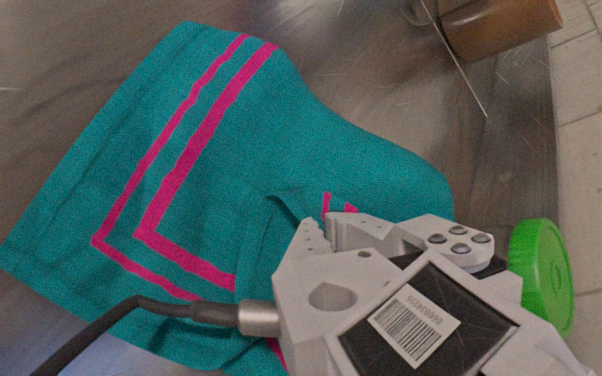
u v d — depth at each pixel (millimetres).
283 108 177
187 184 119
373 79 276
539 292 126
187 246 106
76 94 98
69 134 89
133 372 62
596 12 569
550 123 361
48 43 94
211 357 83
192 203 118
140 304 63
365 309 57
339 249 135
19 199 63
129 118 112
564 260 172
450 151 329
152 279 88
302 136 176
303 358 53
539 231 154
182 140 125
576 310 173
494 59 578
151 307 63
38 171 74
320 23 250
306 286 72
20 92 78
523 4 393
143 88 122
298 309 65
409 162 197
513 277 86
